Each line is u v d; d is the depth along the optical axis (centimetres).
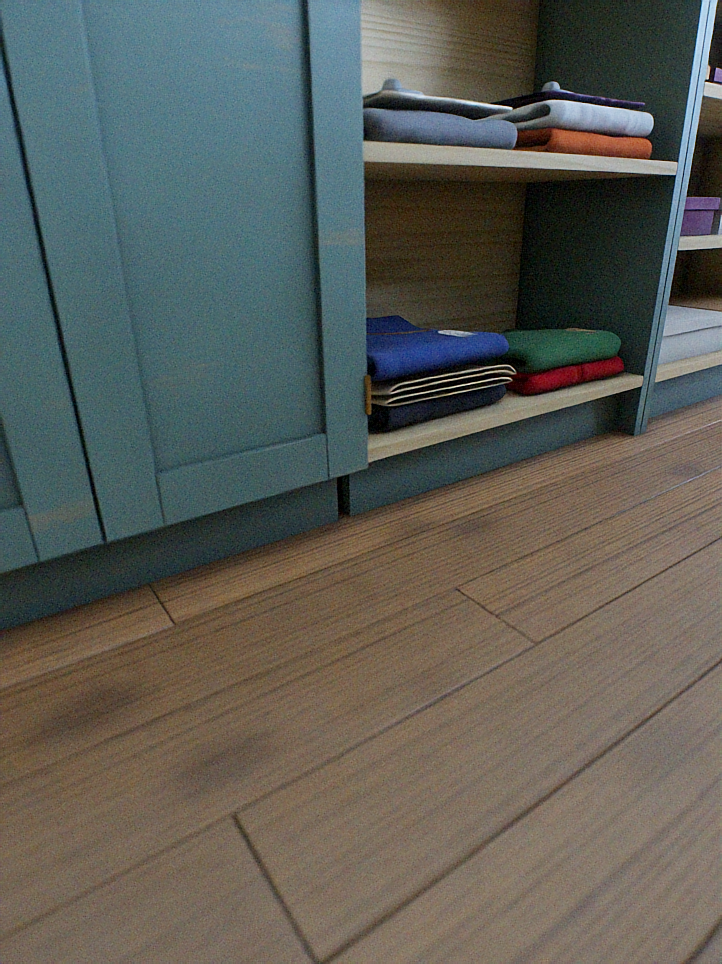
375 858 37.1
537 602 61.4
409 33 88.1
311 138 54.0
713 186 138.6
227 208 52.2
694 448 99.3
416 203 98.6
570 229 105.4
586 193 101.1
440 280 106.7
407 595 62.9
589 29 93.2
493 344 81.9
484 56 96.6
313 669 52.9
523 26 98.8
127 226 48.2
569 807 40.0
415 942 32.6
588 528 75.3
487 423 82.4
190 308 53.3
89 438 51.4
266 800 41.0
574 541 72.4
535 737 45.5
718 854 36.6
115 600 62.9
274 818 39.7
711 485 86.1
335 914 34.0
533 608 60.4
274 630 58.0
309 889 35.4
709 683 50.1
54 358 47.8
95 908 34.4
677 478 88.5
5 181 42.1
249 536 71.3
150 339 52.2
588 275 104.8
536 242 112.0
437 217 101.9
